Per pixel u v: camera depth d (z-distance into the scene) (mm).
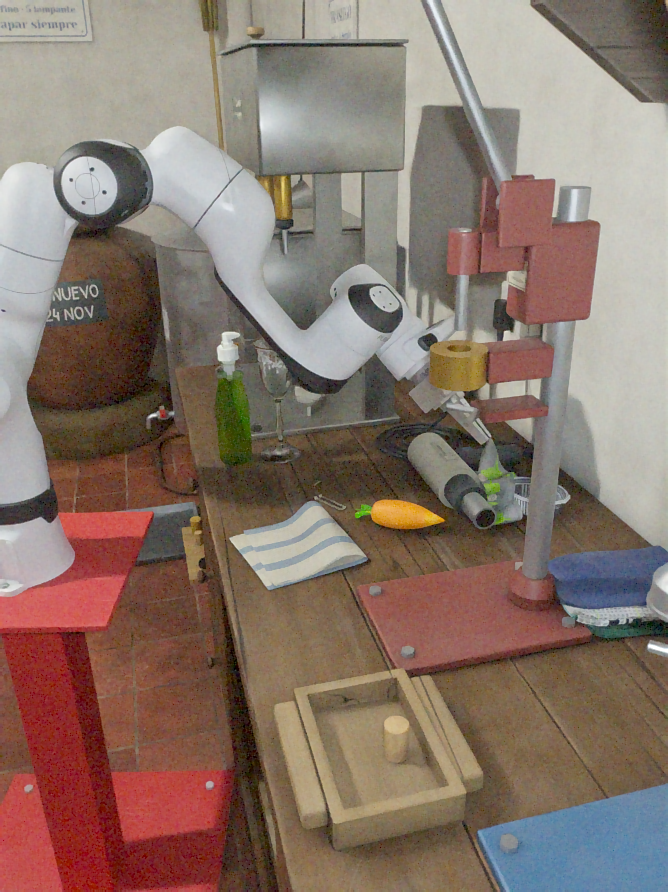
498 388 1552
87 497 3113
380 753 758
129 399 3587
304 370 1153
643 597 939
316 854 671
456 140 1606
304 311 1940
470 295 1630
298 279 1903
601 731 793
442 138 1674
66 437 3409
